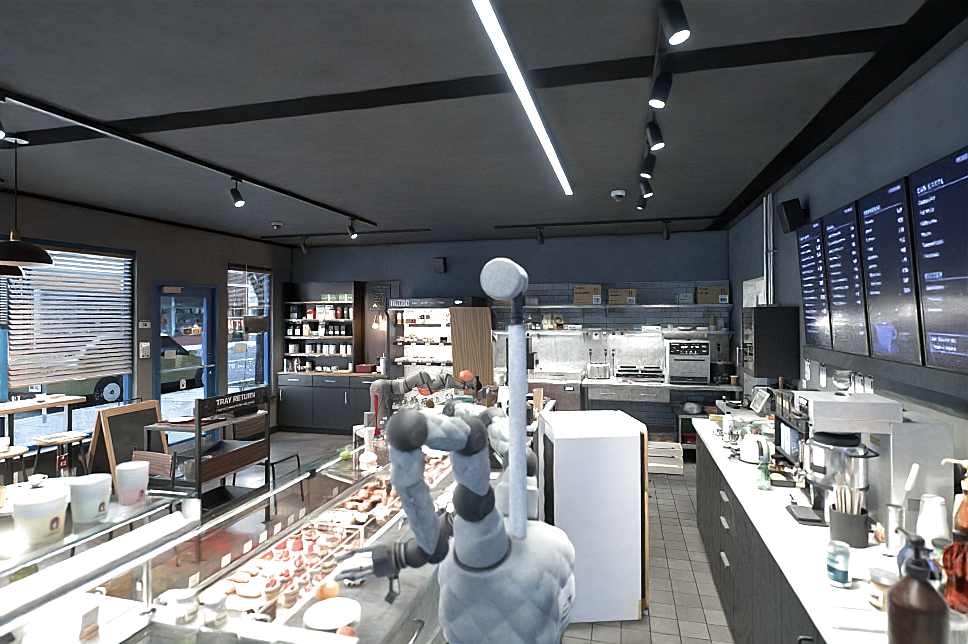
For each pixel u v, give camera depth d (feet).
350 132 9.879
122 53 6.858
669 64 7.232
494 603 4.550
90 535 4.043
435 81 7.727
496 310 24.126
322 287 26.482
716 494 10.474
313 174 12.832
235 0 5.713
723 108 8.800
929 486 6.255
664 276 22.429
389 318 23.474
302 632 4.722
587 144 10.646
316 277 26.623
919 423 6.289
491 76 7.573
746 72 7.484
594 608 9.789
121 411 16.206
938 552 5.571
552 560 4.738
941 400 7.222
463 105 8.623
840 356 9.767
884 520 6.533
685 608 10.230
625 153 11.258
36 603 3.514
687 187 14.341
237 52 6.846
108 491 4.302
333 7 5.852
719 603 10.402
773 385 14.651
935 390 6.787
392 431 3.921
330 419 24.916
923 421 6.385
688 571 11.694
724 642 9.170
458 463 4.427
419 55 6.948
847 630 4.471
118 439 15.914
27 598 3.484
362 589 5.986
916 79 7.735
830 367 11.109
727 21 6.170
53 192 14.582
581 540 9.782
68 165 11.965
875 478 6.761
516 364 5.020
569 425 9.989
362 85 7.851
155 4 5.780
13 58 6.978
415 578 6.230
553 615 4.594
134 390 18.393
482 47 6.746
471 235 22.961
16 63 7.116
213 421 13.133
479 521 4.596
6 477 13.371
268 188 13.810
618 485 9.841
